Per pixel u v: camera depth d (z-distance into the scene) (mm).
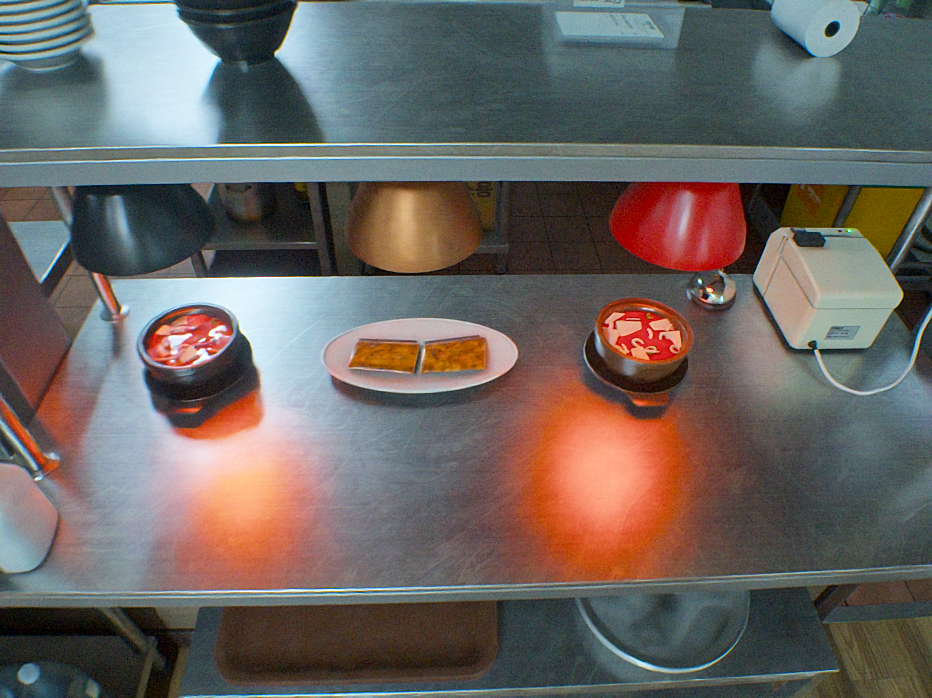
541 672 953
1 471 691
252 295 1096
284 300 1089
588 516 810
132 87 579
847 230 1047
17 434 781
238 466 850
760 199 2765
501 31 699
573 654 973
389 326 1020
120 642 1424
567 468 861
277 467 851
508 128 532
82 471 837
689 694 1155
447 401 939
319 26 699
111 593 723
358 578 745
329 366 953
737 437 904
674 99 583
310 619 982
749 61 659
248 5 560
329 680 901
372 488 832
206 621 993
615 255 2772
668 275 1162
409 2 765
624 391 930
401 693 928
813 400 956
